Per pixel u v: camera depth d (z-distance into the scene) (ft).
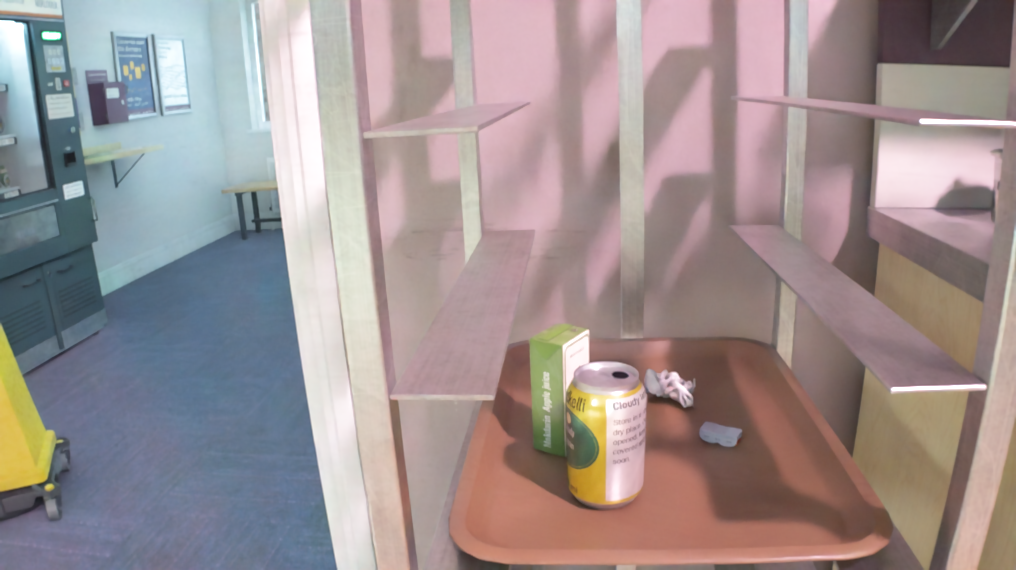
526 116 3.155
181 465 7.122
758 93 3.000
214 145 19.023
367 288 1.370
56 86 9.993
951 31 2.532
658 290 3.335
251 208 20.062
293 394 8.798
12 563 5.452
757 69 2.968
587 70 3.061
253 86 19.334
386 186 3.329
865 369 3.188
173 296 13.637
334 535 3.997
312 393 3.691
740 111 3.035
